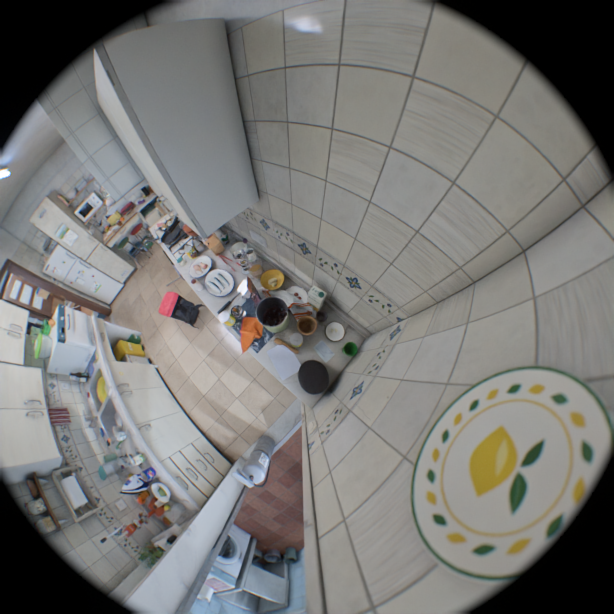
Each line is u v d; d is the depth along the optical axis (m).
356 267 0.595
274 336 0.988
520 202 0.091
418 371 0.308
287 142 0.322
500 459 0.052
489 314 0.188
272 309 1.001
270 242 0.935
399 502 0.109
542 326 0.074
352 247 0.527
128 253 2.006
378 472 0.184
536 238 0.096
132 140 0.176
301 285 1.083
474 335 0.204
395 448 0.202
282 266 1.082
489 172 0.107
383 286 0.563
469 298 0.271
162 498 0.518
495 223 0.156
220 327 1.922
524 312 0.110
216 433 1.501
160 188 0.405
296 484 1.314
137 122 0.113
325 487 0.240
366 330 0.939
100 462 0.447
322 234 0.579
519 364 0.093
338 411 0.537
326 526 0.140
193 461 0.981
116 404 0.768
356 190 0.342
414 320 0.510
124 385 0.984
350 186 0.343
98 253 1.384
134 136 0.151
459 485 0.069
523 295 0.120
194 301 2.039
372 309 0.734
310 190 0.438
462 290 0.315
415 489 0.101
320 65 0.100
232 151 0.370
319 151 0.303
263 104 0.230
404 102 0.109
